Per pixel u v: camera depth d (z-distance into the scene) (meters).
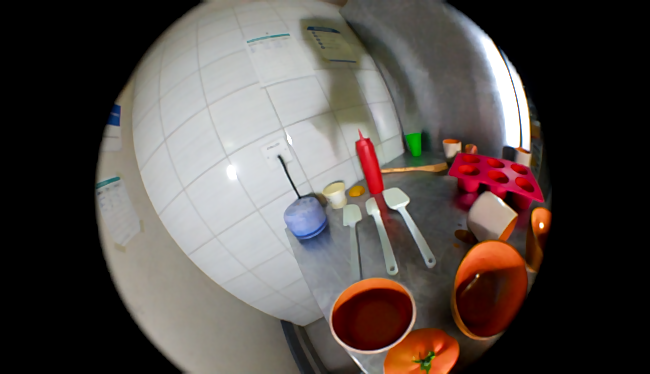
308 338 0.560
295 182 0.430
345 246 0.261
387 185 0.403
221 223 0.344
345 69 0.394
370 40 0.320
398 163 0.520
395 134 0.593
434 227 0.191
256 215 0.395
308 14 0.208
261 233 0.414
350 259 0.226
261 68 0.272
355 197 0.423
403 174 0.419
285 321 0.548
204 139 0.266
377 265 0.191
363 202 0.378
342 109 0.438
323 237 0.314
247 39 0.189
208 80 0.202
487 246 0.061
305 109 0.383
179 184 0.249
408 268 0.157
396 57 0.316
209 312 0.204
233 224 0.364
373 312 0.121
